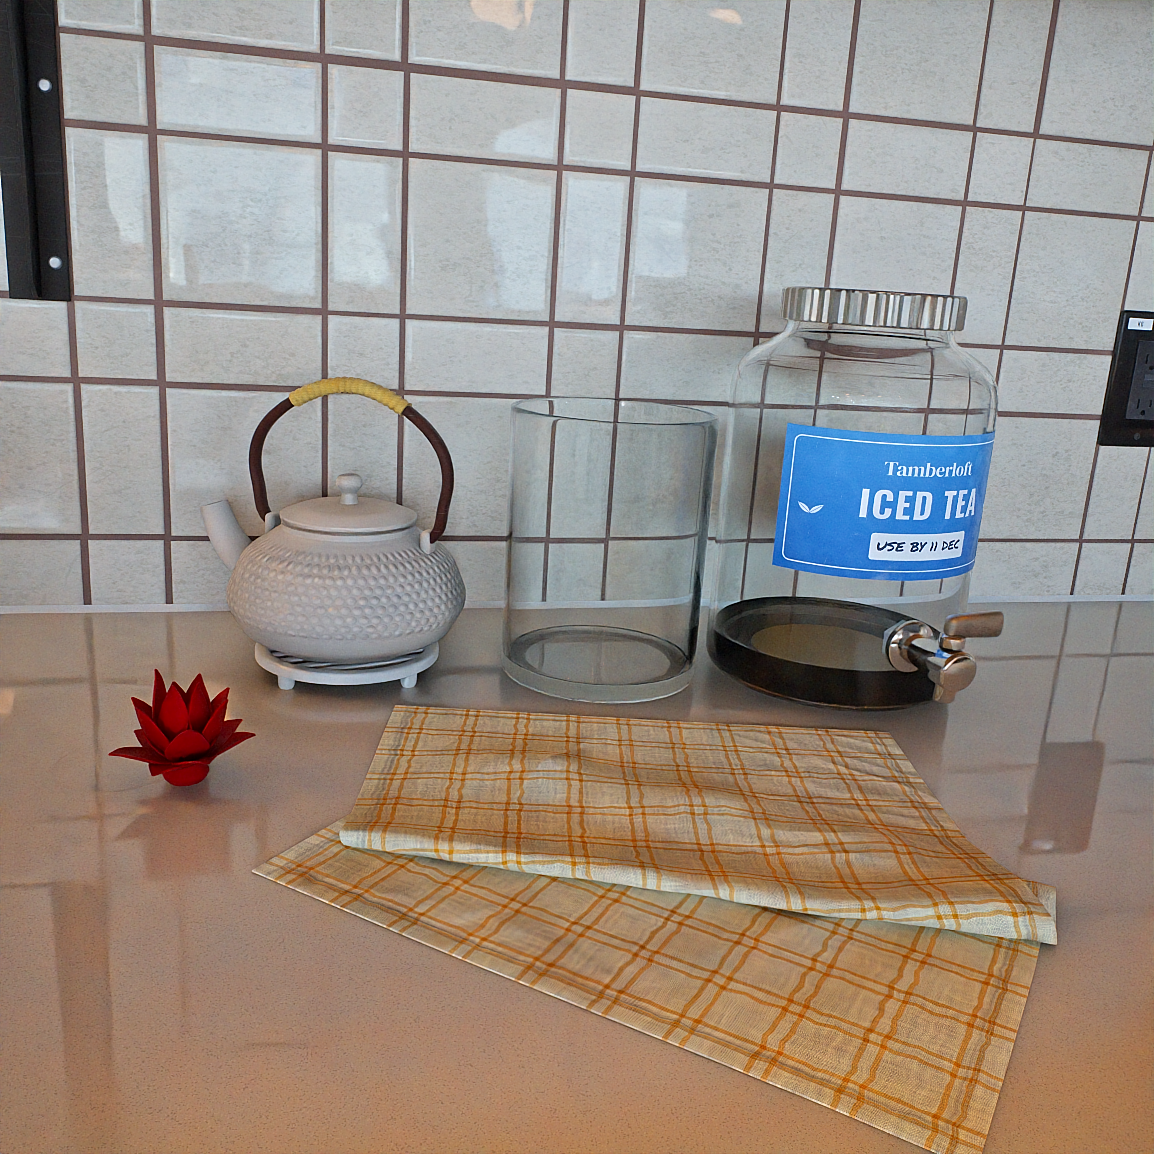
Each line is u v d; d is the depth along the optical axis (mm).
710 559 905
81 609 794
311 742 601
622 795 549
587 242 812
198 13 714
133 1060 356
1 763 554
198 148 735
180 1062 356
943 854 511
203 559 807
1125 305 934
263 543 673
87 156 721
